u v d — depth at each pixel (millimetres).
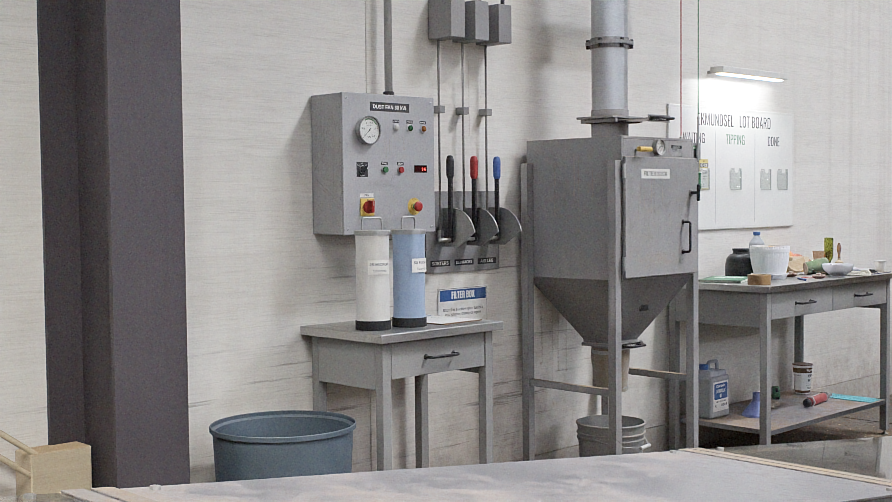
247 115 4280
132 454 3502
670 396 6081
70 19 3775
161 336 3558
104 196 3691
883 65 7711
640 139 4988
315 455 3816
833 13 7235
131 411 3495
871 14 7577
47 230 3740
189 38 4104
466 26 4917
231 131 4234
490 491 1617
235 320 4268
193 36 4115
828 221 7262
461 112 4981
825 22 7170
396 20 4766
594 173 5002
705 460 2132
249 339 4312
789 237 6945
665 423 6130
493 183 5184
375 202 4463
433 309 4953
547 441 5483
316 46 4489
